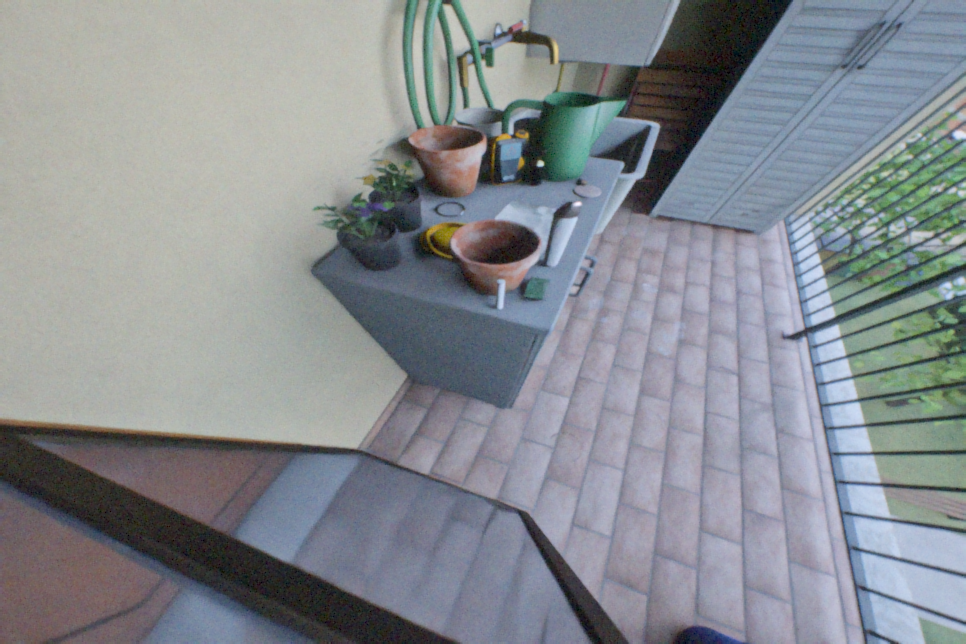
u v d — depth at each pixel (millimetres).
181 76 302
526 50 999
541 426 1184
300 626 174
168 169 321
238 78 343
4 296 259
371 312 631
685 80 1544
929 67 1095
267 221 441
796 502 1028
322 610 187
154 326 367
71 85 247
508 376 752
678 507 1019
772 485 1059
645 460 1109
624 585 901
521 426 1184
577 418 1203
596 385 1289
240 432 557
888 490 5764
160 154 311
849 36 1090
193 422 464
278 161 421
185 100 311
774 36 1141
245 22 329
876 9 1020
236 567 200
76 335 309
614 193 886
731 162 1568
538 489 1052
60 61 238
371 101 522
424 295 489
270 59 364
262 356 532
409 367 1040
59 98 244
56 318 291
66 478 238
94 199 283
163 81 292
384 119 565
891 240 1170
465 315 488
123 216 305
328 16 403
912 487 815
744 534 974
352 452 1006
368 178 475
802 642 828
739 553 945
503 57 882
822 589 894
